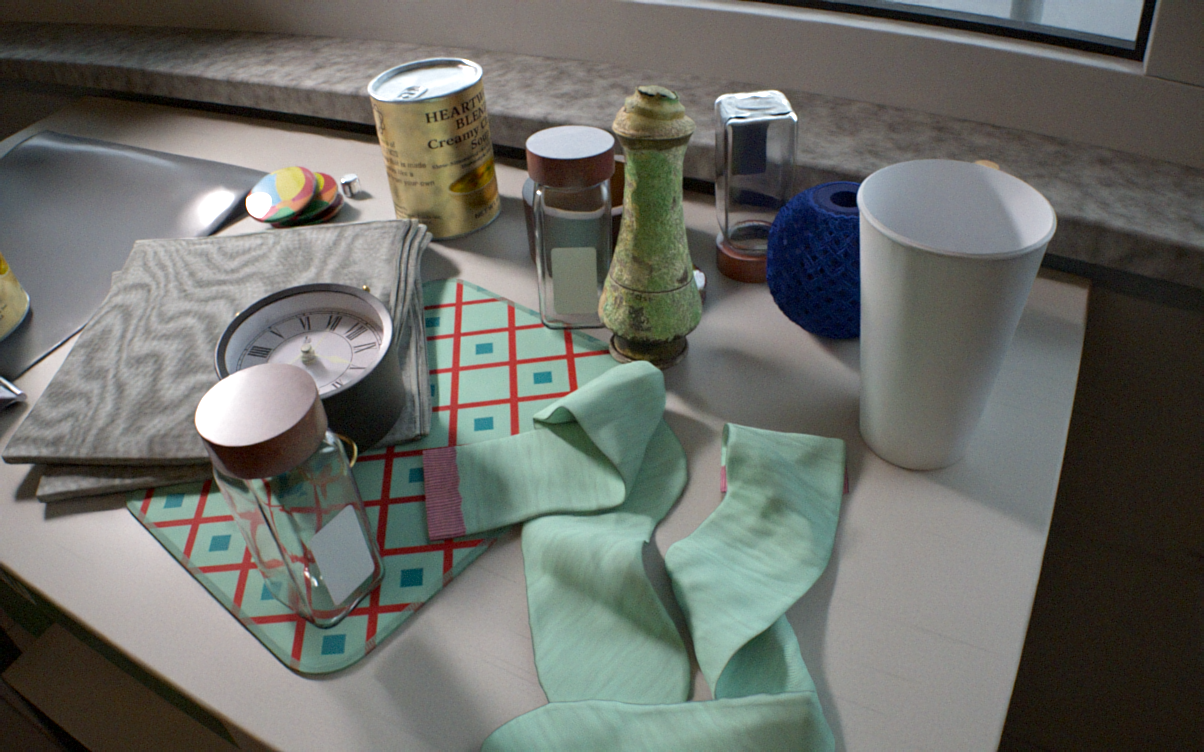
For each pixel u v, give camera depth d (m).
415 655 0.396
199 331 0.567
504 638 0.401
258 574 0.434
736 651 0.364
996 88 0.633
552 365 0.543
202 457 0.482
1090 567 0.748
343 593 0.399
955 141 0.632
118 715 0.992
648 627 0.391
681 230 0.490
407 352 0.549
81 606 0.426
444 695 0.380
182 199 0.740
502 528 0.448
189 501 0.476
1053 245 0.562
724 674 0.374
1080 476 0.701
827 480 0.452
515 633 0.403
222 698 0.383
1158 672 0.777
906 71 0.660
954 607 0.394
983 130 0.645
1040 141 0.628
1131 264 0.542
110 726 0.981
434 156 0.627
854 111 0.679
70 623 0.431
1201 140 0.577
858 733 0.352
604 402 0.472
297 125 0.867
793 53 0.697
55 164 0.834
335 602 0.396
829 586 0.409
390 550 0.441
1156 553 0.705
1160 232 0.526
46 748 1.282
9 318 0.611
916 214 0.443
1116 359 0.627
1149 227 0.531
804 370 0.527
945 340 0.396
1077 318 0.548
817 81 0.701
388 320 0.480
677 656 0.384
